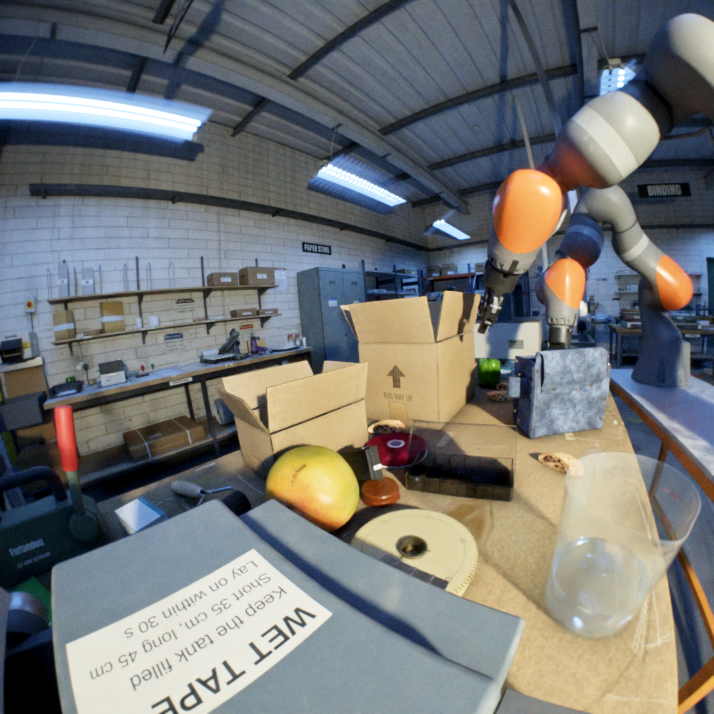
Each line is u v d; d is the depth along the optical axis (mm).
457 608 107
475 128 3220
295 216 3680
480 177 4927
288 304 3813
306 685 60
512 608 206
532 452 504
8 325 1351
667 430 477
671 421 501
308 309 3811
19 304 1420
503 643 83
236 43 1599
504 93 2441
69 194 1607
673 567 684
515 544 291
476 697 51
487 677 57
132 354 2301
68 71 1077
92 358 1990
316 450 378
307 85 2347
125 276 2024
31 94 629
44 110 784
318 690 58
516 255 488
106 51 1114
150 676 51
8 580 146
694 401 562
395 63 2100
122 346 2219
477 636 89
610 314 4629
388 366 727
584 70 1483
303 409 482
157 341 2500
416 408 697
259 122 2869
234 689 55
